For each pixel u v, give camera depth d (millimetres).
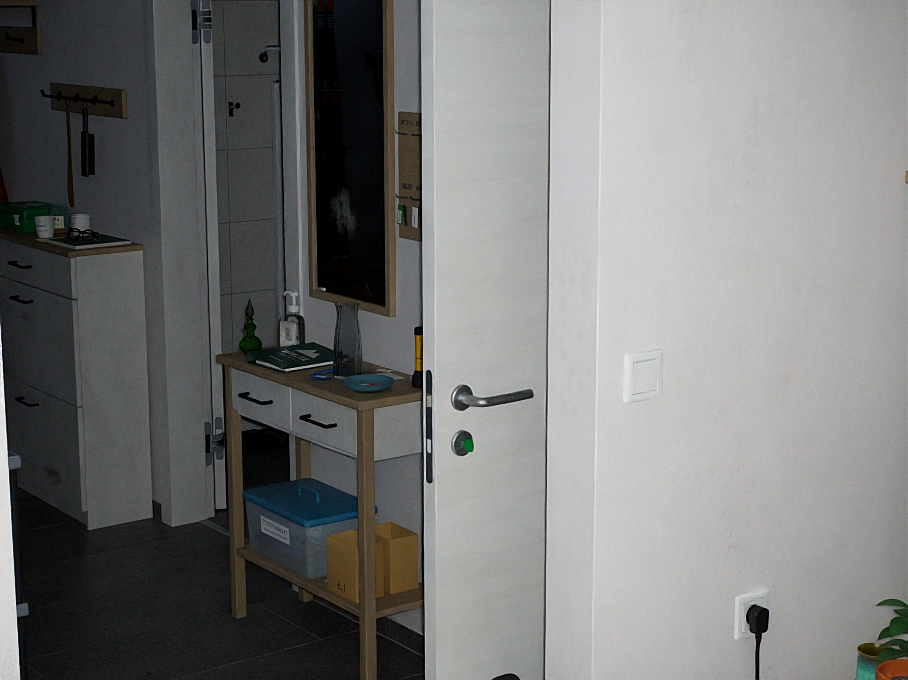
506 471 3386
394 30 4559
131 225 5968
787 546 3127
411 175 4549
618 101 2709
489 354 3311
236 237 7092
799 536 3143
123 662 4758
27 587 5363
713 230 2883
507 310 3322
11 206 6255
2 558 2200
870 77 3060
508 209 3284
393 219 4655
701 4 2784
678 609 2979
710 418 2951
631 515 2873
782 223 2982
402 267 4663
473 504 3344
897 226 3171
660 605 2950
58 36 6264
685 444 2924
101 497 5945
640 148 2753
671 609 2968
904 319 3227
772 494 3080
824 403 3126
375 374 4562
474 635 3400
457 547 3335
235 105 6921
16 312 6170
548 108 3309
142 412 5989
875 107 3081
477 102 3196
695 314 2889
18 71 6595
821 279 3067
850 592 3259
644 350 2830
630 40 2704
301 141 5002
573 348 2814
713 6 2801
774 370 3030
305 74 4899
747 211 2925
